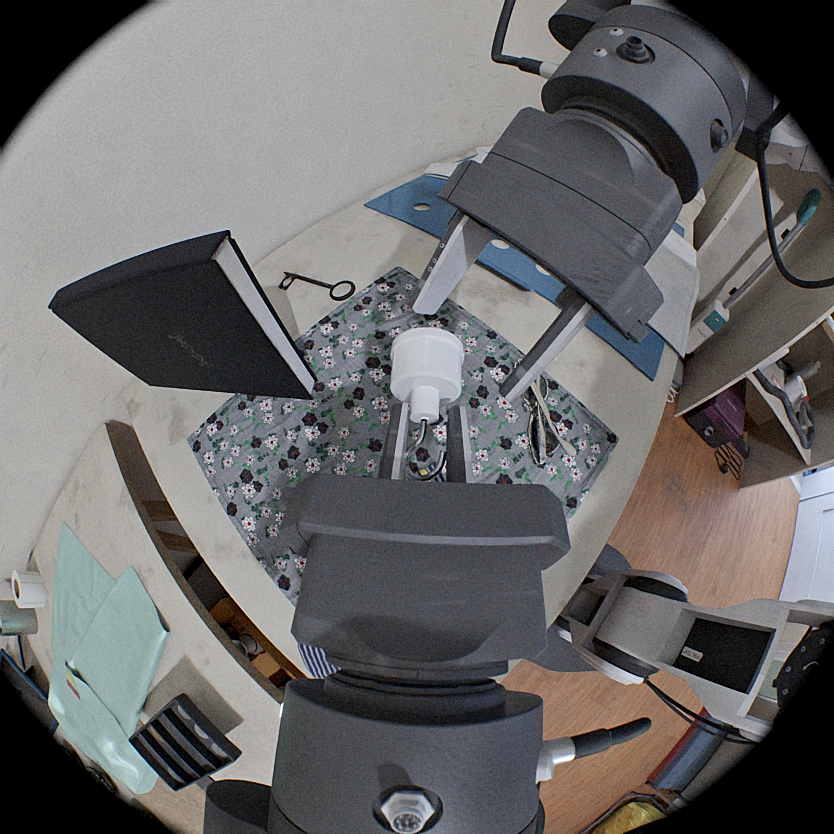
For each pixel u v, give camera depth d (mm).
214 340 225
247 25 120
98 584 235
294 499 111
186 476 304
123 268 147
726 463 977
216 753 134
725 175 442
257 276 427
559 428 316
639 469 293
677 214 68
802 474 864
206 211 311
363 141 415
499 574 84
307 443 318
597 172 75
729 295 781
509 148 92
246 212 366
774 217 380
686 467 999
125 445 413
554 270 103
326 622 73
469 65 377
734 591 720
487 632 70
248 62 172
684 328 367
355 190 499
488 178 100
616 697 644
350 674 68
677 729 466
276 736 183
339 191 474
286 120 288
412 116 431
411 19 221
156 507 469
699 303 948
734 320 825
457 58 346
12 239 90
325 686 66
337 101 312
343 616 75
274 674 753
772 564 709
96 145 118
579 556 262
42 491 255
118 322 196
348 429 322
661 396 328
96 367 295
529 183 93
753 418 971
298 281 414
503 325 372
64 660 156
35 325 172
